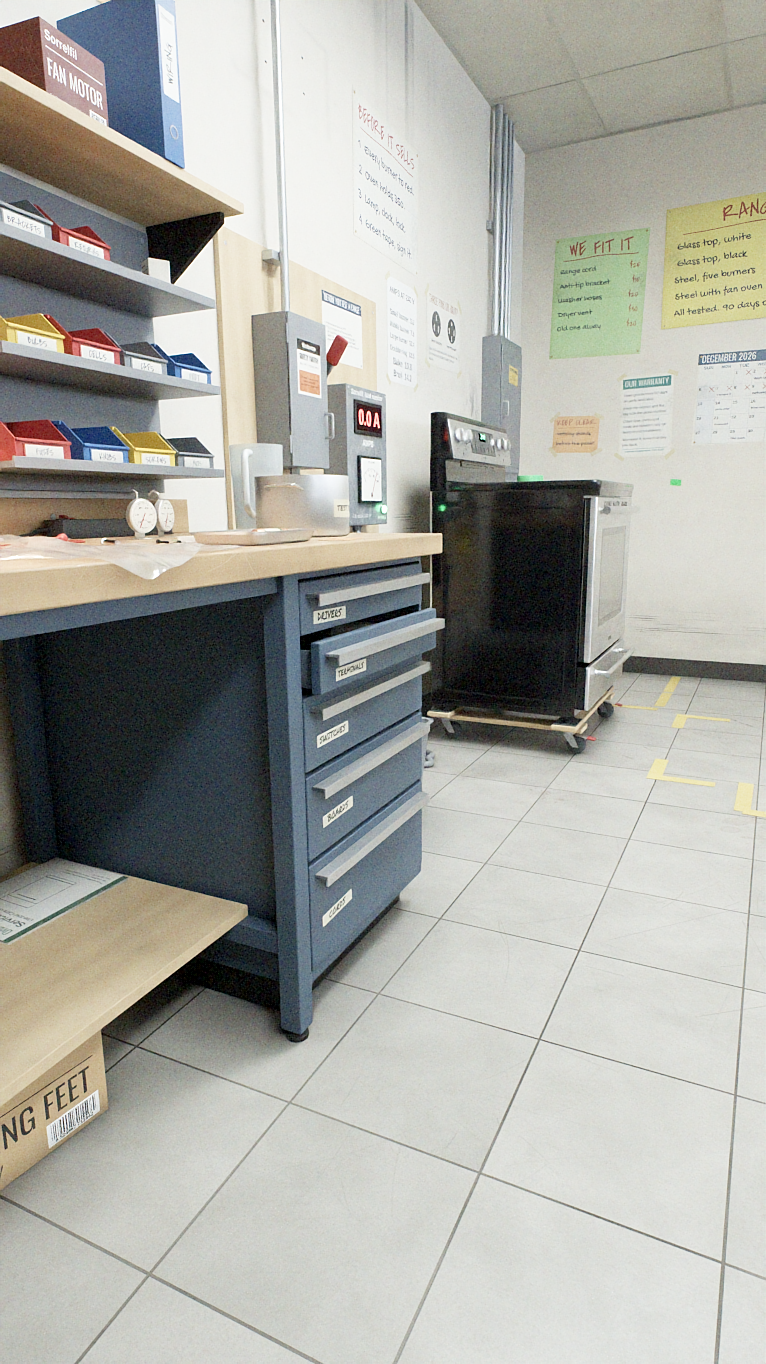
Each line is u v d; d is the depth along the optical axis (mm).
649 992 1590
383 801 1698
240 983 1574
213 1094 1325
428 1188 1138
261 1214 1099
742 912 1898
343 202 2696
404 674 1672
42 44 1364
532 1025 1492
